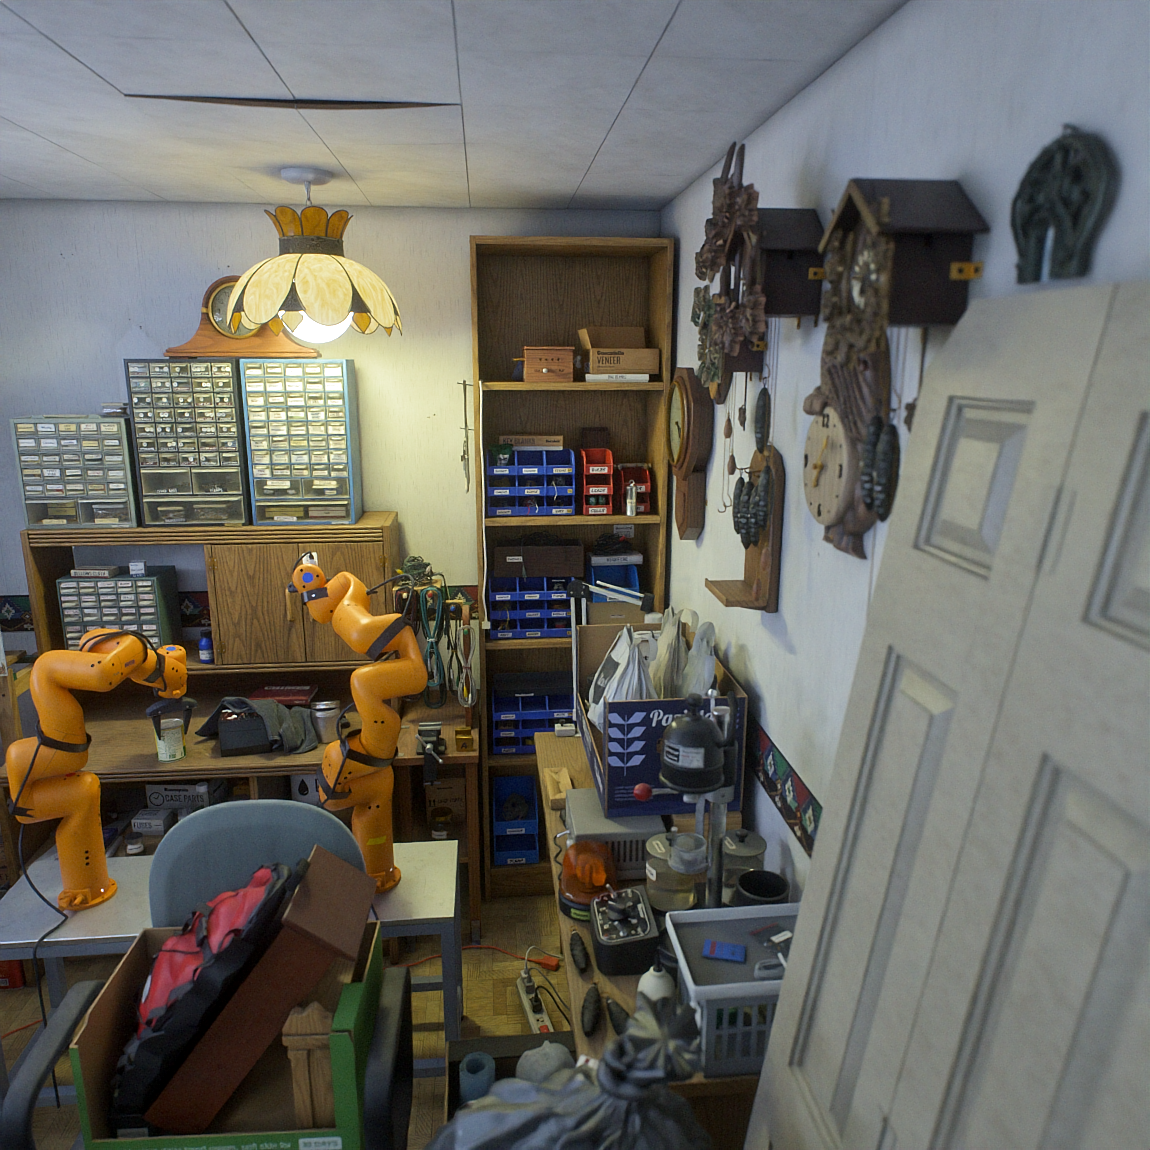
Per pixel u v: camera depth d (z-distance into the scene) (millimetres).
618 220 2859
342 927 1455
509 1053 1659
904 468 1096
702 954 1417
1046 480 824
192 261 2762
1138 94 780
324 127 1788
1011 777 821
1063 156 857
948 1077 860
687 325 2512
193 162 2167
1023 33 942
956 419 1012
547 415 2942
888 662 1084
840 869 1146
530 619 2985
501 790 3177
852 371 1286
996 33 991
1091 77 839
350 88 1575
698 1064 1032
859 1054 1053
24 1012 2504
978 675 891
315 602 2188
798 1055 1203
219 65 1451
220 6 1208
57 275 2733
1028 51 934
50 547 2754
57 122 1804
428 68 1466
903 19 1205
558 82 1536
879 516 1160
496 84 1548
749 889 1650
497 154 2076
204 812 1680
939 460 1028
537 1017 2440
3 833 2484
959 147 1072
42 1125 2136
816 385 1548
